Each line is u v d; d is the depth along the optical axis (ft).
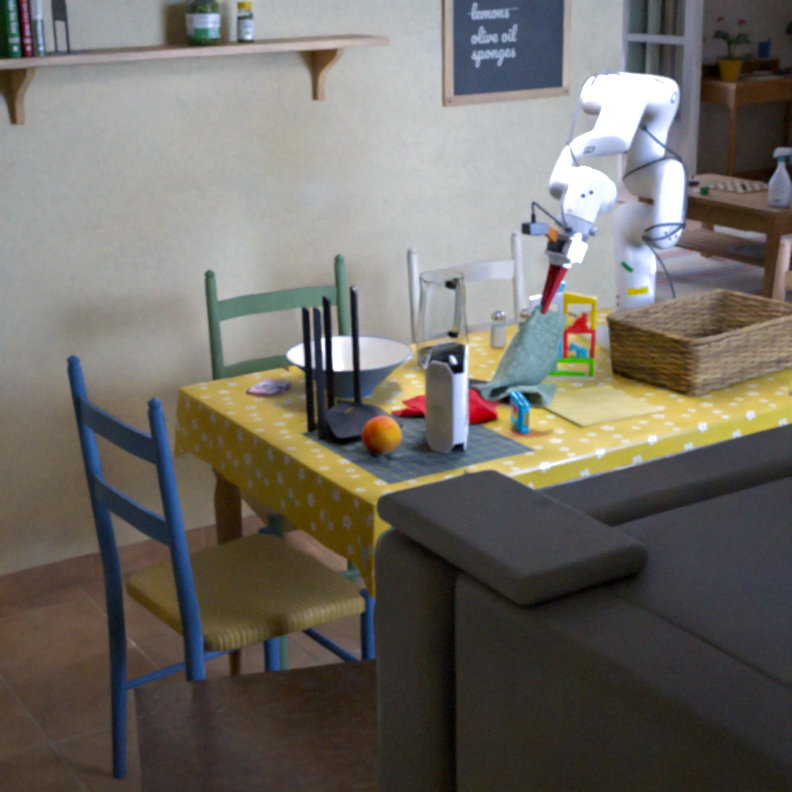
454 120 13.836
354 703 7.983
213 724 7.796
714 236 24.572
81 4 11.660
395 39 13.272
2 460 12.282
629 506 1.998
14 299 11.983
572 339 11.299
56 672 11.391
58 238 12.051
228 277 12.980
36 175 11.818
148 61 12.078
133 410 12.814
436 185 13.914
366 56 13.157
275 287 13.261
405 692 1.925
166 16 12.062
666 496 2.031
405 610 1.885
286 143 12.950
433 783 1.922
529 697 1.667
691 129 28.739
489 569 1.695
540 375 9.919
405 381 10.311
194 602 8.565
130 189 12.278
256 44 11.965
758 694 1.465
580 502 2.002
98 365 12.529
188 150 12.468
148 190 12.366
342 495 8.366
